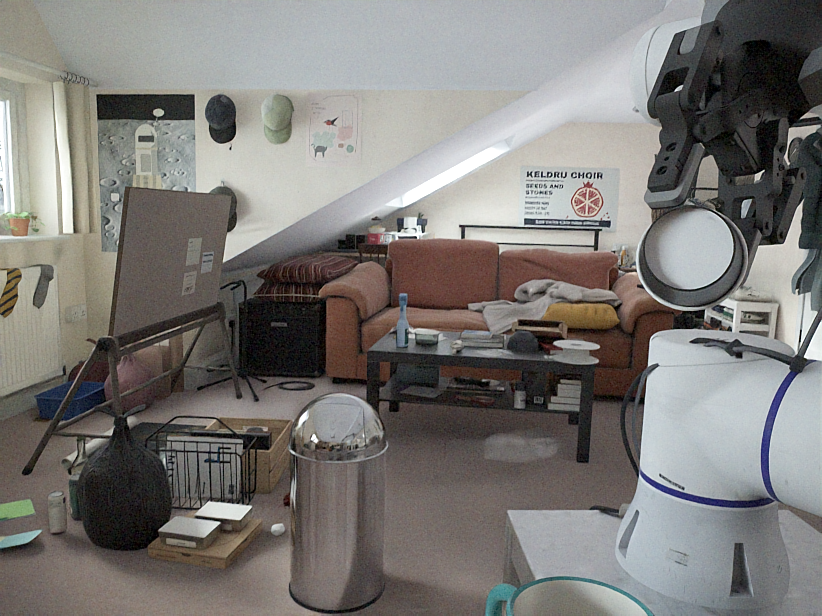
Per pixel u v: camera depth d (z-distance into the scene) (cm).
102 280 393.8
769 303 526.6
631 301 385.8
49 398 327.5
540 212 695.6
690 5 303.9
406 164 377.3
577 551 85.0
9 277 317.3
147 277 280.2
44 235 362.3
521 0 314.7
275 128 363.0
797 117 41.3
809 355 476.8
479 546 216.2
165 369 376.4
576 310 380.9
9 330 320.7
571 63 338.4
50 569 194.6
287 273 411.2
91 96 379.0
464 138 396.8
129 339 272.2
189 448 243.4
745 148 38.4
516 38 330.4
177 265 306.5
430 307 453.3
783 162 42.4
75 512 224.6
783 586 74.7
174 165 379.0
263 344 427.0
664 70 36.6
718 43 36.0
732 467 70.9
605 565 81.6
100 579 190.4
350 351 406.9
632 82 64.8
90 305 396.9
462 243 453.8
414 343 319.8
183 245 308.6
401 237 593.0
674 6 306.2
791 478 65.2
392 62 347.9
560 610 40.1
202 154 376.6
